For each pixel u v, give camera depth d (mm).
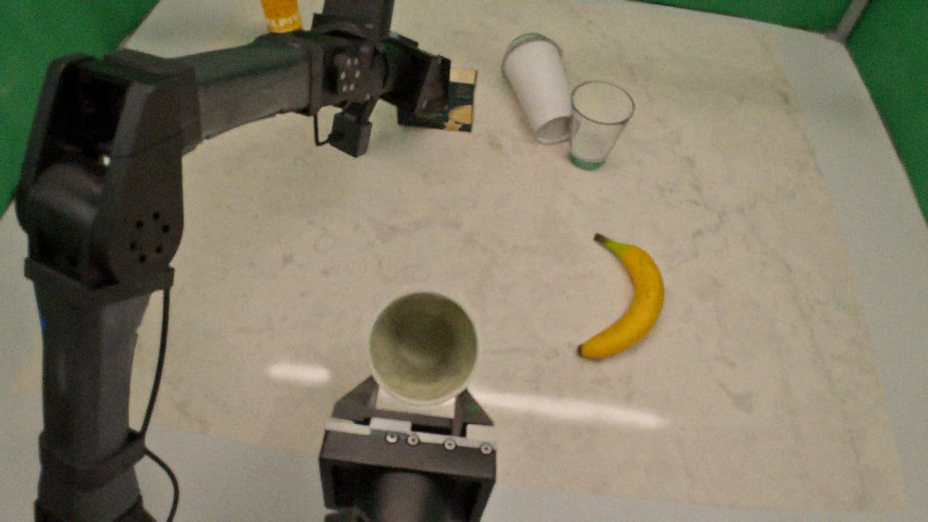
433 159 756
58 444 334
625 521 506
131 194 283
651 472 531
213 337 602
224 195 715
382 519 275
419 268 659
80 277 299
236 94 364
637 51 907
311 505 509
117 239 283
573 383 583
